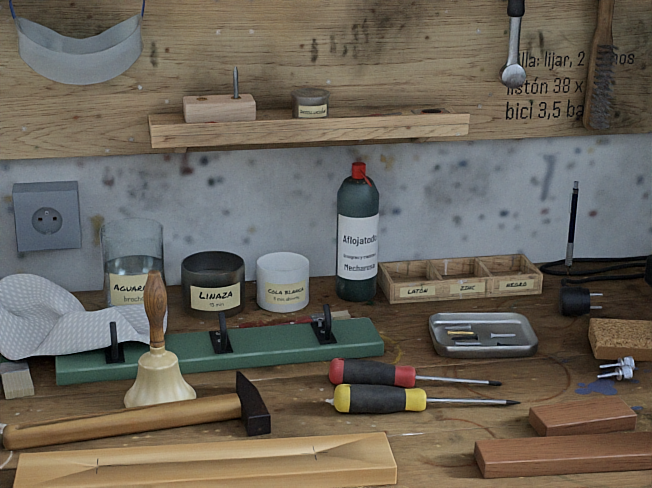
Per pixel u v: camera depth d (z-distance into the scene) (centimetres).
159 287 124.6
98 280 159.2
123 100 148.5
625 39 158.3
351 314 152.6
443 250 167.4
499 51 155.5
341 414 127.9
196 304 149.9
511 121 159.7
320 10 148.9
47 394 131.3
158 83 148.5
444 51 154.1
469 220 166.4
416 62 153.9
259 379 135.4
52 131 148.3
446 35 153.3
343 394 126.4
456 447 121.7
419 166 161.8
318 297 157.6
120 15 144.4
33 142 148.3
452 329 147.6
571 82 159.2
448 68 155.1
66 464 113.7
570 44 157.0
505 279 157.7
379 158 160.2
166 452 116.0
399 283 155.0
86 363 134.3
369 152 159.6
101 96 147.8
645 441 119.5
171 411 123.7
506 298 158.0
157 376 126.8
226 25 147.4
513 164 164.3
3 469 116.8
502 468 115.8
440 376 136.5
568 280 160.0
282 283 151.0
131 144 150.8
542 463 116.1
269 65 150.3
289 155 157.6
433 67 154.6
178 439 122.5
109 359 134.8
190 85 149.4
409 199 163.4
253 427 122.8
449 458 119.6
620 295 159.5
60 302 138.6
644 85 161.4
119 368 134.0
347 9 149.5
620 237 172.1
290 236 162.1
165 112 150.1
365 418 127.1
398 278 162.9
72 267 157.7
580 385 134.8
